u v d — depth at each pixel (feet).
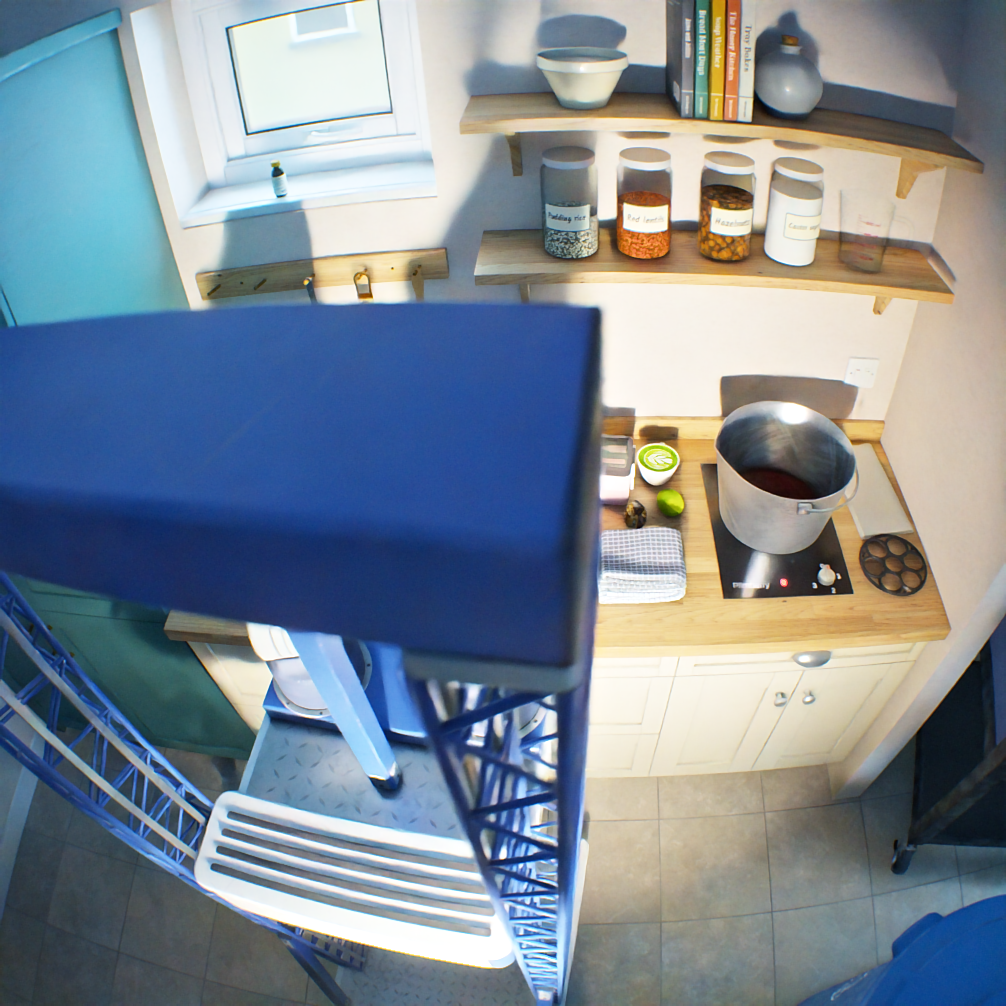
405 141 4.778
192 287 5.045
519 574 0.621
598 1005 5.156
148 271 4.480
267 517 0.639
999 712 4.529
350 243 4.783
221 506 0.649
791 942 5.341
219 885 2.624
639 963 5.420
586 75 3.360
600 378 0.768
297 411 0.740
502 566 0.617
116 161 3.856
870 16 3.245
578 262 4.256
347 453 0.687
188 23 3.981
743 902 5.723
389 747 3.035
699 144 4.108
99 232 3.810
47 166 3.143
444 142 4.225
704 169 3.920
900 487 5.270
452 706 1.023
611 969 5.406
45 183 3.161
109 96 3.599
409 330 0.833
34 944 5.264
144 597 0.784
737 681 5.009
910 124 3.706
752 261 4.213
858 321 4.926
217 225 4.665
